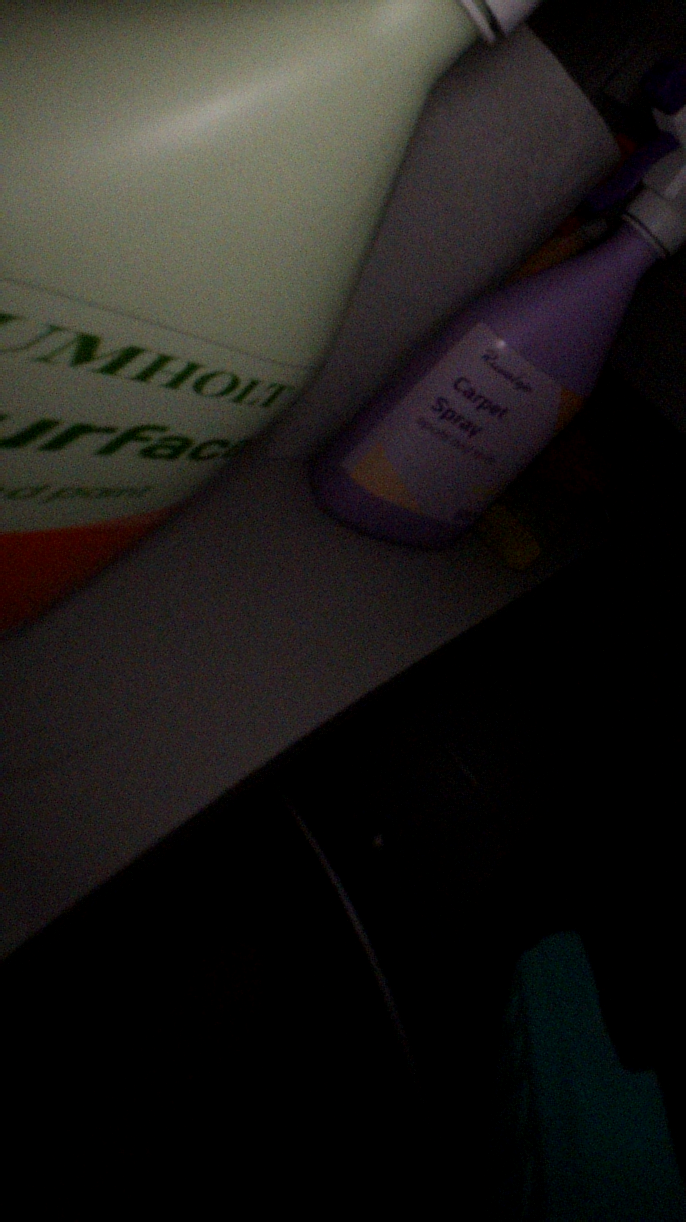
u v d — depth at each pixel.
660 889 1.171
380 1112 0.624
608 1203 0.088
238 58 0.124
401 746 1.066
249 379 0.147
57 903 0.165
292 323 0.148
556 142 0.308
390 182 0.152
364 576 0.291
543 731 1.125
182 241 0.126
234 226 0.130
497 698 1.139
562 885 0.876
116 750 0.183
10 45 0.116
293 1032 0.597
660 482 1.263
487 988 0.862
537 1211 0.093
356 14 0.132
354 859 0.690
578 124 0.310
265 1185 0.567
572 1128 0.096
